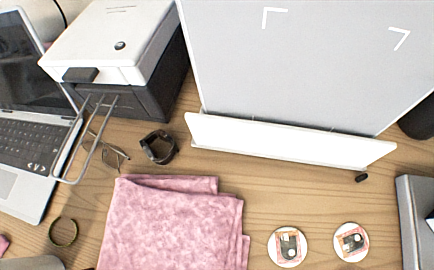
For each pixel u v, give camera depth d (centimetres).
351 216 27.2
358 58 14.0
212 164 32.2
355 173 30.0
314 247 25.8
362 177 27.5
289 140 25.0
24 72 29.3
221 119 24.1
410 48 11.9
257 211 28.6
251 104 22.8
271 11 12.4
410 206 24.3
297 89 19.0
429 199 23.8
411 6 9.5
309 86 18.2
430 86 14.2
